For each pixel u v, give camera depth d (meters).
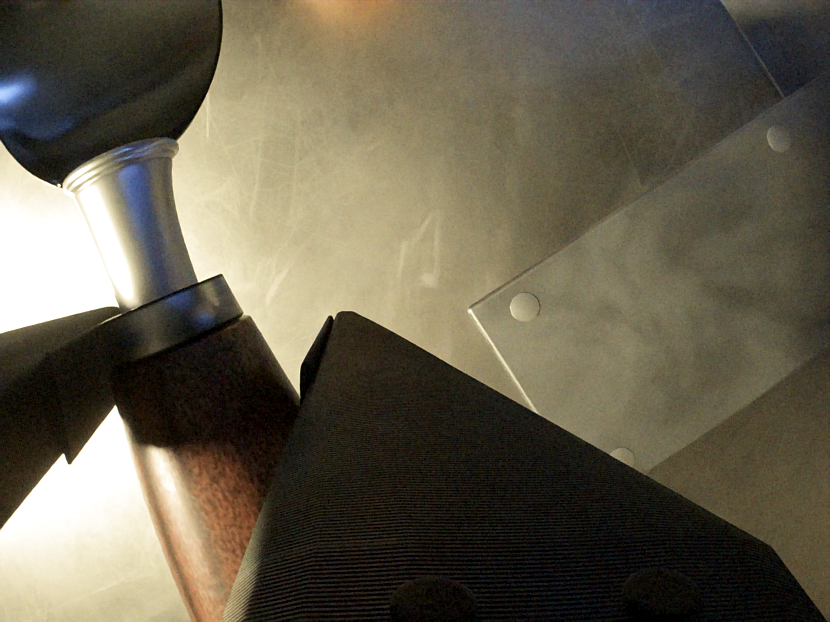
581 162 0.244
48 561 0.294
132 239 0.081
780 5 1.005
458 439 0.050
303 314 0.262
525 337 0.248
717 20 0.230
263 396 0.085
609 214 0.245
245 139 0.255
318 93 0.250
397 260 0.255
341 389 0.063
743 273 0.236
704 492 0.254
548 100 0.242
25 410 0.068
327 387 0.065
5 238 0.273
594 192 0.245
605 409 0.248
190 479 0.079
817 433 0.246
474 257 0.252
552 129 0.243
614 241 0.240
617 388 0.247
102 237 0.082
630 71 0.237
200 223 0.262
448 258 0.253
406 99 0.247
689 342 0.242
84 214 0.083
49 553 0.293
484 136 0.246
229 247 0.262
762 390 0.241
